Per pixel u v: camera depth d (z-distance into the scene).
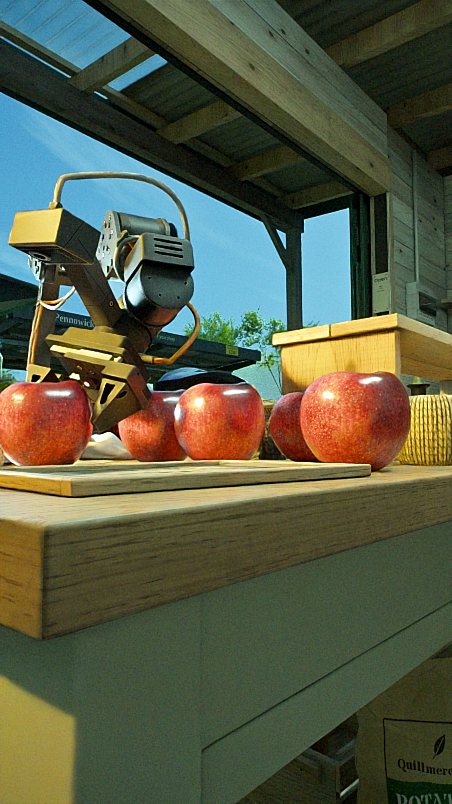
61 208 0.475
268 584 0.318
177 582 0.197
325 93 2.449
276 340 0.842
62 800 0.212
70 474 0.342
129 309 0.562
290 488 0.278
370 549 0.412
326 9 2.453
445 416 0.558
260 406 0.528
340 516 0.285
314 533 0.266
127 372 0.501
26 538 0.165
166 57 1.990
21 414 0.479
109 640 0.222
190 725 0.253
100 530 0.174
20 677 0.236
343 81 2.580
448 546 0.529
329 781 0.878
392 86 2.971
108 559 0.176
